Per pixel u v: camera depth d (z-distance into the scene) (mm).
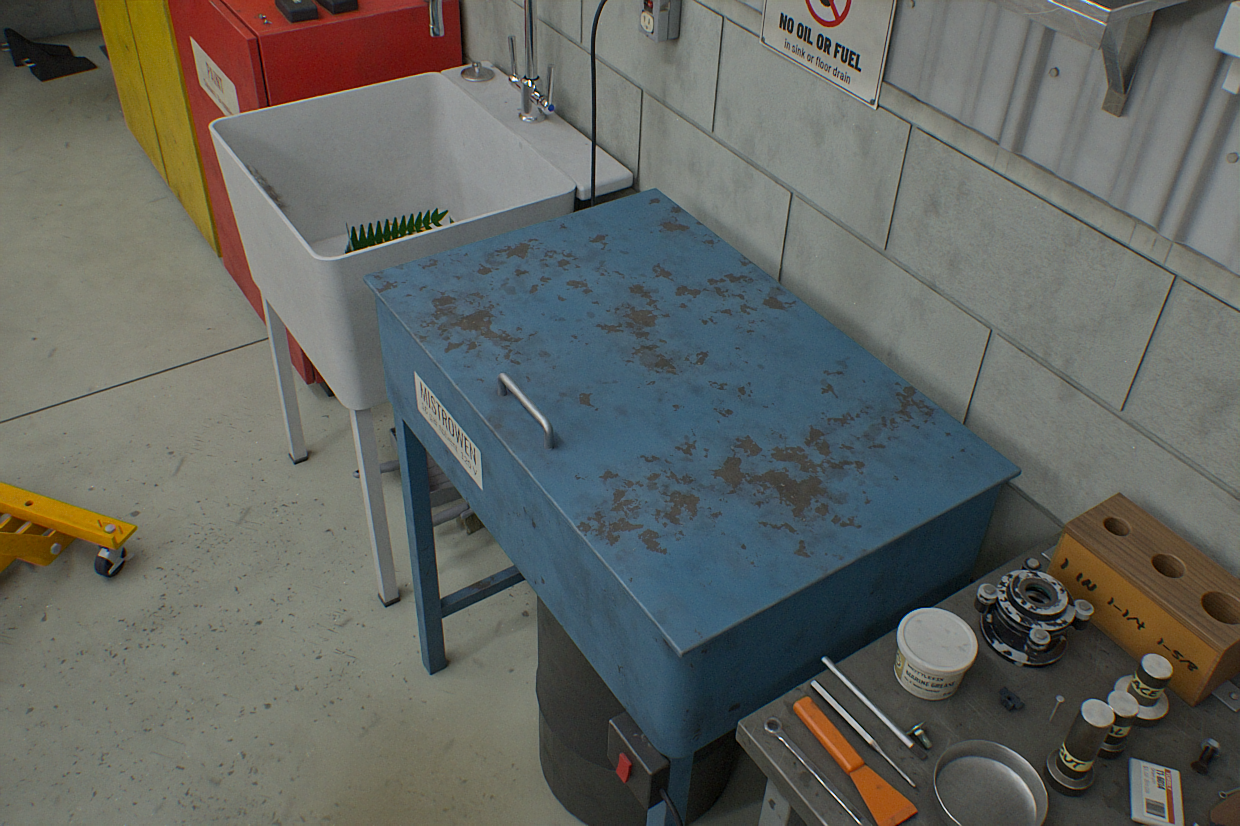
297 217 2360
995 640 1299
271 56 2292
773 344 1622
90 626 2297
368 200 2435
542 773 2095
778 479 1408
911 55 1472
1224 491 1287
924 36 1444
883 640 1302
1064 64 1288
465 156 2388
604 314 1657
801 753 1178
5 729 2109
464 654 2291
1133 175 1259
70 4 4419
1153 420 1337
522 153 2177
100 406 2806
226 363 2959
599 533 1323
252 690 2201
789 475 1415
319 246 2410
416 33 2446
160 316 3099
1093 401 1400
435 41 2483
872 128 1566
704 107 1873
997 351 1506
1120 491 1411
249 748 2104
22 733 2104
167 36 2821
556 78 2250
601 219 1859
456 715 2181
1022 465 1536
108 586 2378
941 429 1497
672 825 1465
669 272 1750
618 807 1946
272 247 2059
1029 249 1407
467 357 1563
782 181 1772
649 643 1270
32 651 2244
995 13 1340
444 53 2511
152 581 2394
